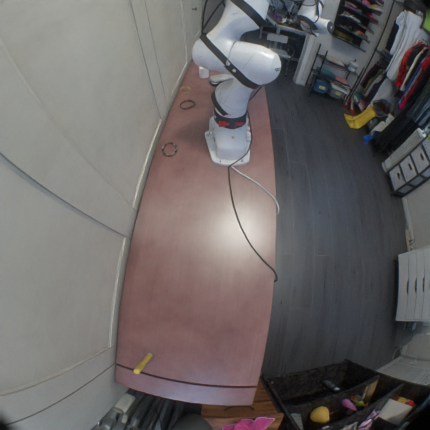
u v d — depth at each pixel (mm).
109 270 442
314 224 1327
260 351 419
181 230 566
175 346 433
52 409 92
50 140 207
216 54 365
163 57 562
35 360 134
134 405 520
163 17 449
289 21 558
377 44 919
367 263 1166
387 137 1261
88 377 255
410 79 660
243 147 606
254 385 370
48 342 184
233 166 648
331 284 1139
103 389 295
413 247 1096
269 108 1830
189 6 647
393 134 1179
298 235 1301
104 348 370
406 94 795
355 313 1016
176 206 596
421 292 624
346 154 1595
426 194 955
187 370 401
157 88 588
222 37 331
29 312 163
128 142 484
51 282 230
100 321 376
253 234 556
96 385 272
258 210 585
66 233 279
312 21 413
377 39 863
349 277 1142
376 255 1182
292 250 1261
